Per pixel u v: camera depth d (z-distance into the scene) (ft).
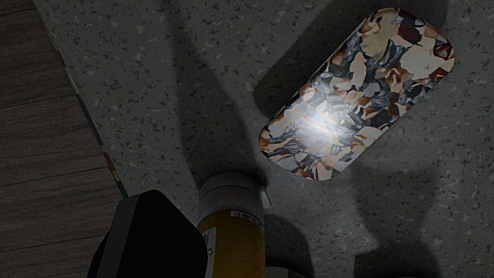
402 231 1.197
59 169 5.241
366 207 1.161
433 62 0.925
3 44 4.567
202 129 1.056
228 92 1.014
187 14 0.935
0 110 4.897
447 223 1.186
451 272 1.264
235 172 1.106
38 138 5.055
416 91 0.954
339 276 1.268
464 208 1.164
